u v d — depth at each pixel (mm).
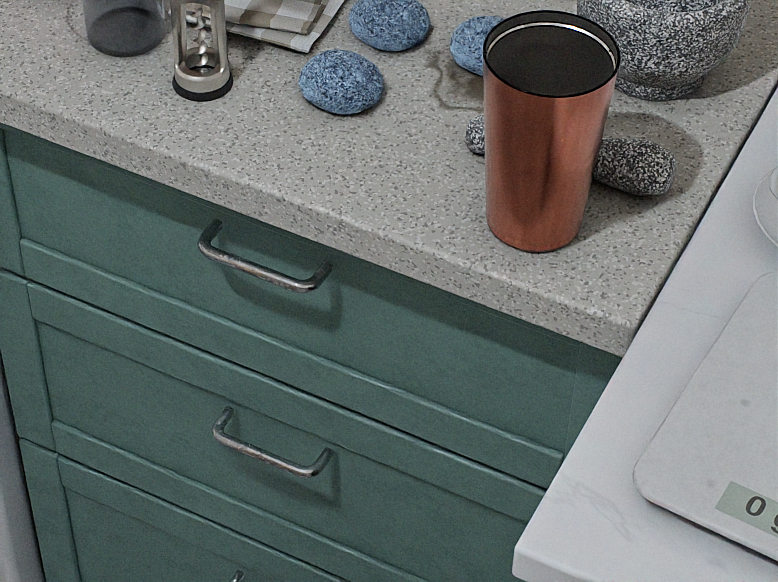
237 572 1738
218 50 1342
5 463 1815
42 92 1361
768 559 1081
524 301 1243
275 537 1670
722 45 1321
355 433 1505
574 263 1248
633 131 1345
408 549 1592
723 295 1230
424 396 1440
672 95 1365
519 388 1379
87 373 1649
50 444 1751
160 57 1393
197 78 1346
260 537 1682
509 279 1238
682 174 1313
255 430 1582
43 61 1386
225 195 1318
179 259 1473
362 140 1331
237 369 1527
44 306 1599
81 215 1496
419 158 1319
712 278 1241
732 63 1402
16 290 1603
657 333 1205
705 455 1111
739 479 1099
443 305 1357
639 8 1293
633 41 1308
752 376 1156
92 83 1370
